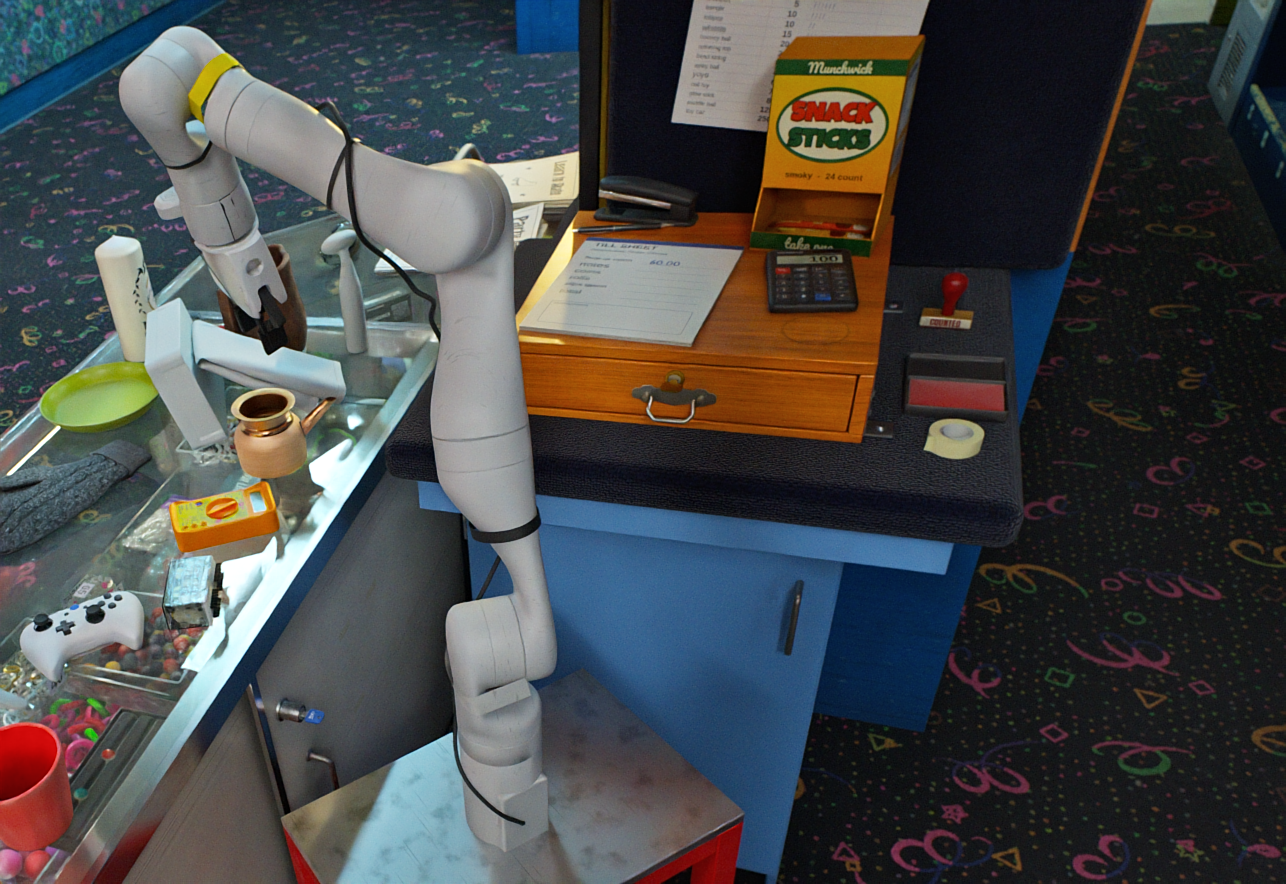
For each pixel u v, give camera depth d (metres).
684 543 1.559
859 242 1.405
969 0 1.368
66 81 7.247
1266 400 2.923
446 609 2.078
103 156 6.098
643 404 1.370
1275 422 2.847
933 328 1.465
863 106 1.333
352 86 6.434
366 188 0.945
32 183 5.913
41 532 1.525
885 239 1.448
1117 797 2.071
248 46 7.545
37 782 1.158
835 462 1.272
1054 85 1.389
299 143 0.971
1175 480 2.732
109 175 5.825
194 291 2.222
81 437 3.707
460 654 1.085
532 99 5.763
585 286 1.458
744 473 1.282
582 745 1.369
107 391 1.846
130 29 7.773
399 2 7.889
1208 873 1.928
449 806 1.326
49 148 6.370
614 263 1.498
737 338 1.308
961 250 1.554
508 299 1.002
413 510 1.810
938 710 2.290
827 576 1.501
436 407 1.024
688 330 1.328
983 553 2.632
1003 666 2.355
